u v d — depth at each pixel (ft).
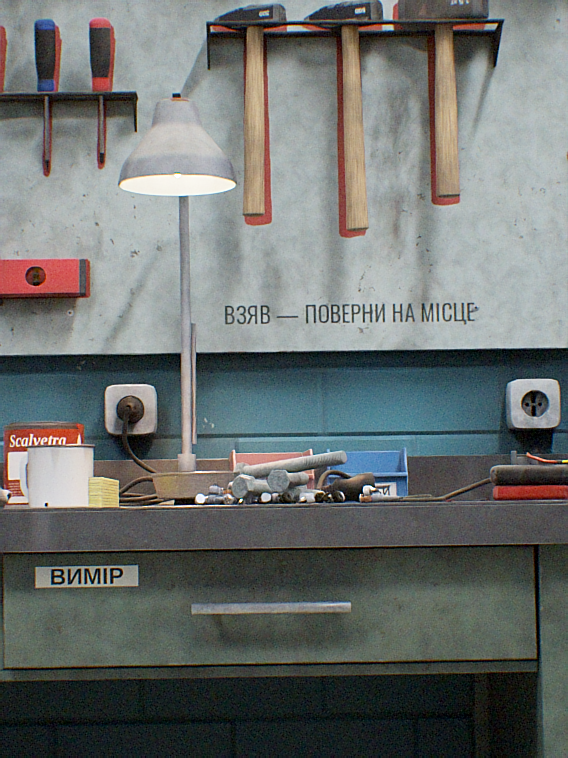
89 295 8.577
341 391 8.686
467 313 8.613
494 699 8.117
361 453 8.430
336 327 8.595
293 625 6.468
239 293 8.596
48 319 8.566
